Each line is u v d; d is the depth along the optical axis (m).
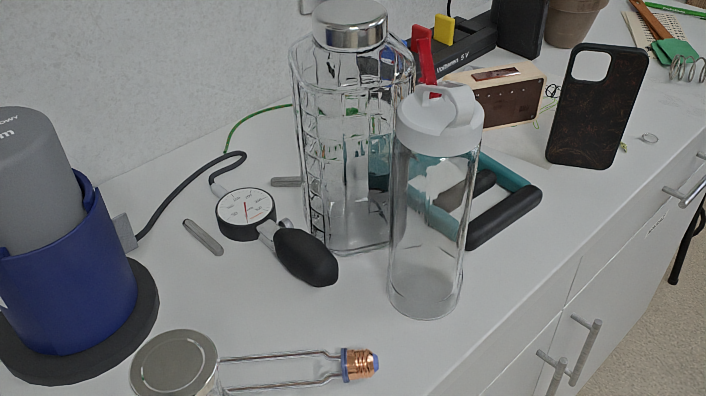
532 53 0.940
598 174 0.722
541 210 0.674
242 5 0.752
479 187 0.674
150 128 0.743
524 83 0.764
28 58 0.600
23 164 0.408
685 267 1.760
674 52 0.932
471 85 0.745
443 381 0.514
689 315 1.624
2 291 0.460
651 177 0.717
